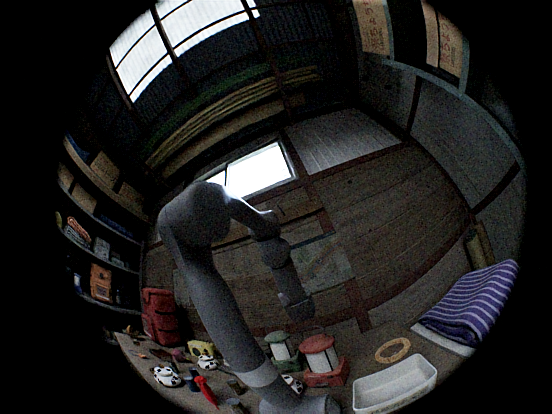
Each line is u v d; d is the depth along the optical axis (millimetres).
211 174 1307
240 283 636
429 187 611
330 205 747
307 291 320
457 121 332
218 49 697
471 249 263
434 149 654
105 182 496
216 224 117
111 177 592
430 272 397
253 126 1576
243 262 699
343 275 545
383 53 330
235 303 105
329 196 777
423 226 527
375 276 501
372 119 1217
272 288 593
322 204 759
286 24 631
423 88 460
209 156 1436
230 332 77
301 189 851
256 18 507
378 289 465
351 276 531
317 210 740
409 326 295
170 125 804
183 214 96
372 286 482
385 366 106
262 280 624
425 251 461
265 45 765
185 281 90
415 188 643
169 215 99
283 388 50
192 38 446
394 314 369
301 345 226
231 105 925
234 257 726
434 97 417
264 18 524
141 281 686
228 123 1073
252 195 927
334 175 843
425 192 608
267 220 303
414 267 449
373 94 1028
